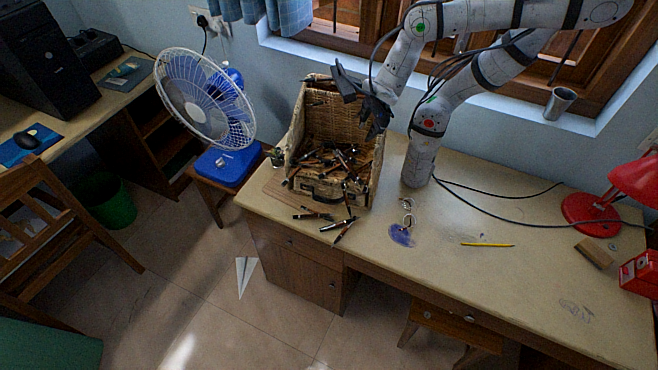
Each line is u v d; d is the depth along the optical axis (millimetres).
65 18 1688
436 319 1202
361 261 1076
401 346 1522
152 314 1640
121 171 2084
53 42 1211
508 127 1138
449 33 709
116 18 1627
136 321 1619
